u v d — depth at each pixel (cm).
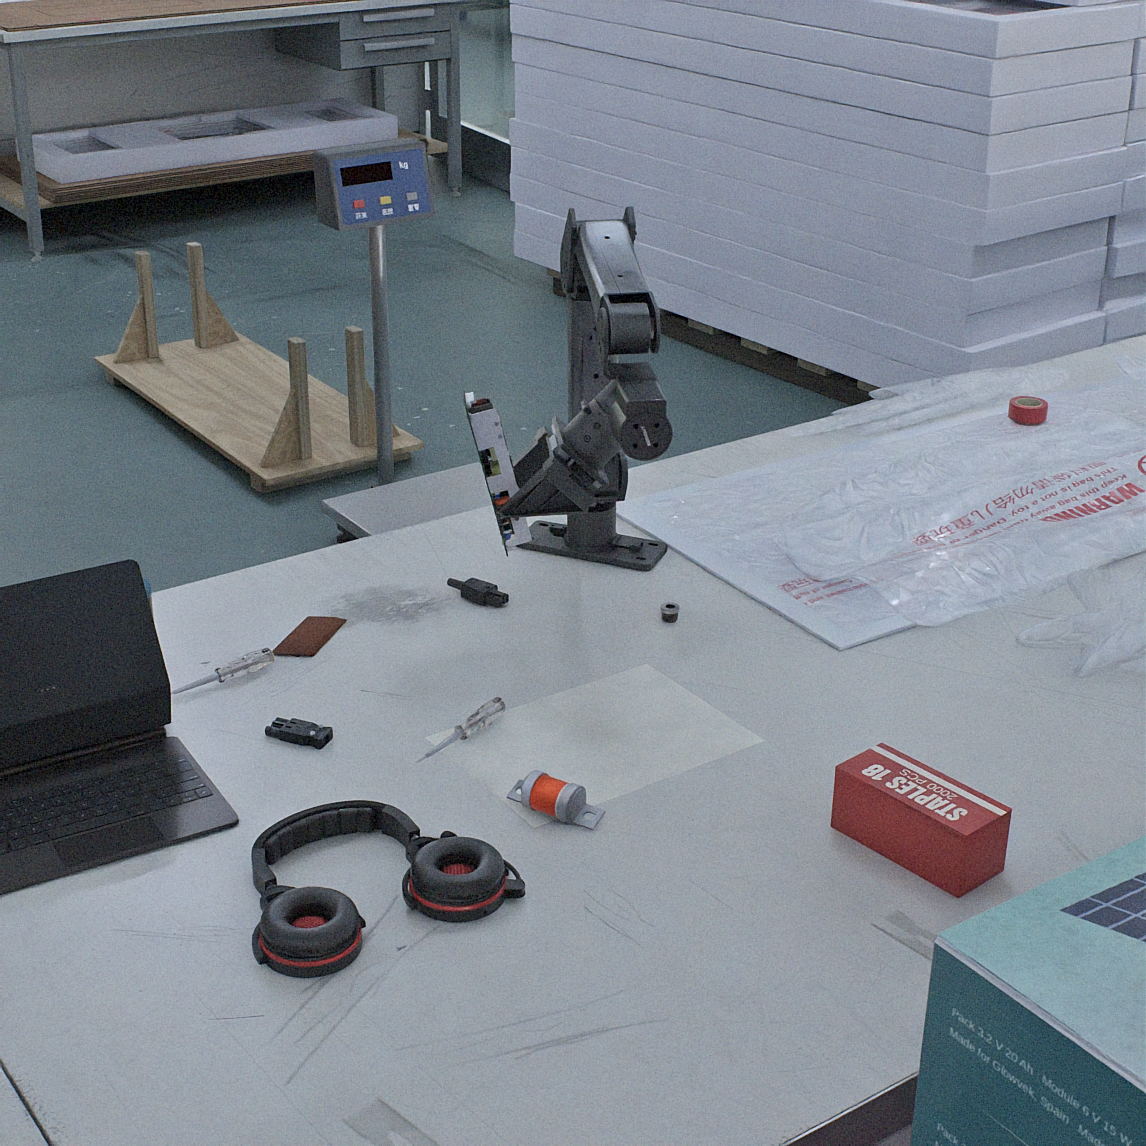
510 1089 143.4
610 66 532.7
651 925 163.2
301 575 229.0
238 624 216.5
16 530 416.4
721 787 184.5
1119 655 203.3
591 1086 143.8
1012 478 249.8
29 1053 146.4
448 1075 144.8
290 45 692.0
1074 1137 86.6
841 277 481.4
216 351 516.8
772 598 222.8
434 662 208.3
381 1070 145.2
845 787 174.8
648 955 159.2
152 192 641.8
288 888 164.8
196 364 506.3
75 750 186.5
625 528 243.3
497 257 630.8
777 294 502.3
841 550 232.1
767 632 216.0
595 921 163.7
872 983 155.9
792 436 272.1
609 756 189.8
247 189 719.4
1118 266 480.3
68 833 174.4
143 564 400.3
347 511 403.5
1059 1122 87.3
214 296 585.8
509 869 169.7
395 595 224.0
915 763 175.7
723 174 506.9
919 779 173.0
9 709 181.0
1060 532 233.8
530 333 553.0
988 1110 91.6
